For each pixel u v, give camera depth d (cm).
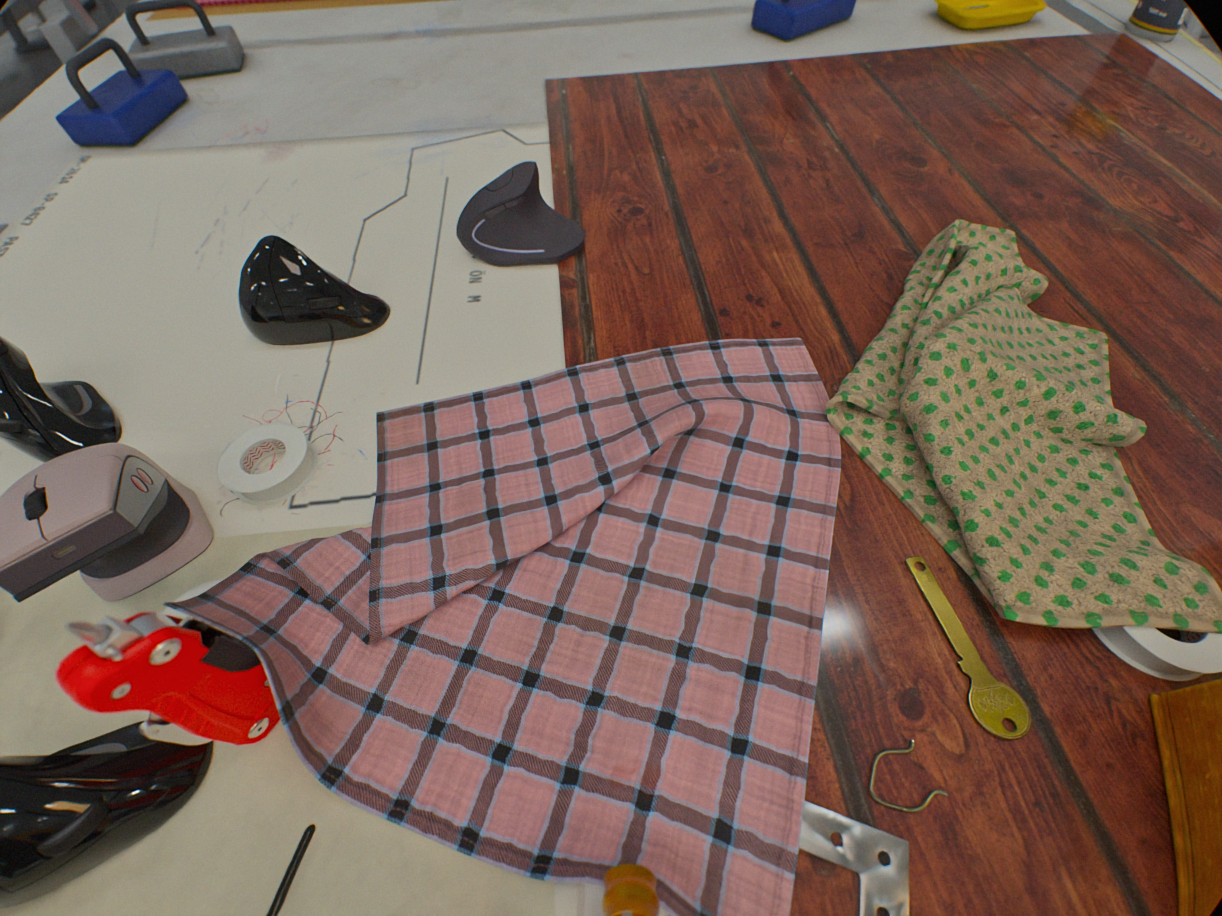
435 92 72.0
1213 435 35.7
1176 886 22.8
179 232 54.8
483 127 65.7
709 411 35.0
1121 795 24.8
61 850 22.2
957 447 32.6
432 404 40.0
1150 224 48.9
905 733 26.4
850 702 27.3
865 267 47.0
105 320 47.2
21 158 65.2
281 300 41.5
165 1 72.4
